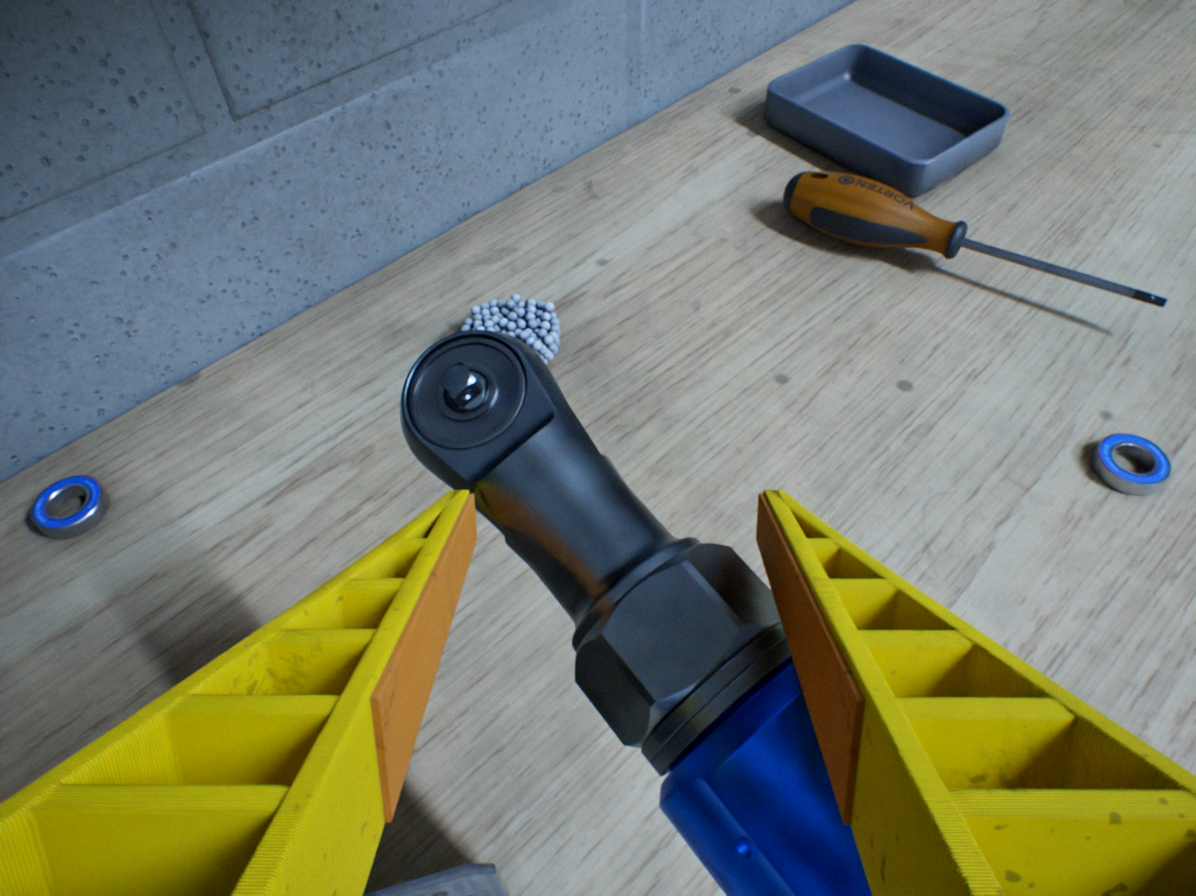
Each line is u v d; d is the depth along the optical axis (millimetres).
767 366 396
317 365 405
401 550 141
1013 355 396
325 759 87
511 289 437
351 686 100
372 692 101
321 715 95
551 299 431
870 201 427
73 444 377
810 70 535
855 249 451
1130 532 332
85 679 304
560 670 302
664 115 544
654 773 277
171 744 97
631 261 449
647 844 264
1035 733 95
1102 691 291
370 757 100
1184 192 475
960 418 372
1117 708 287
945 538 333
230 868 83
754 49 592
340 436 376
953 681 111
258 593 325
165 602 324
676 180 497
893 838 88
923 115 530
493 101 450
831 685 110
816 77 543
